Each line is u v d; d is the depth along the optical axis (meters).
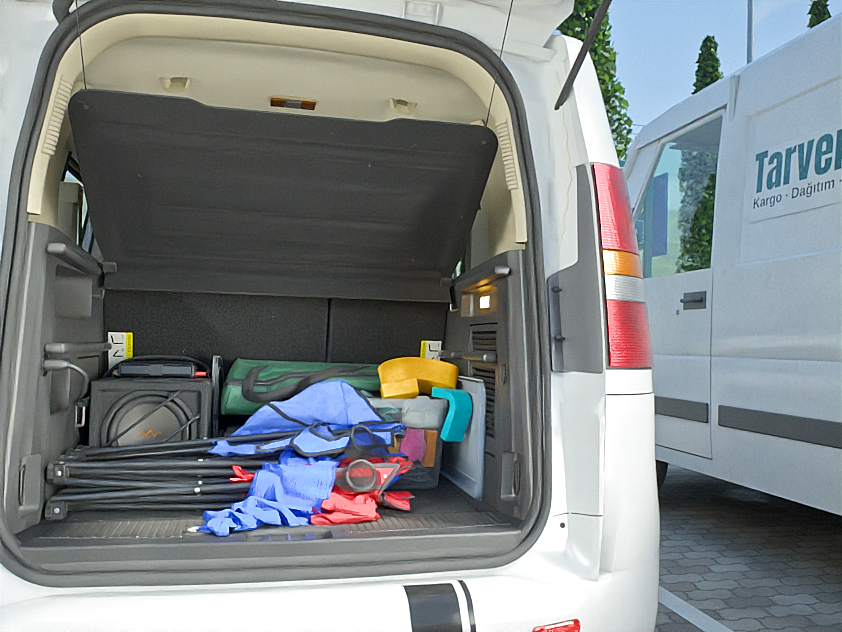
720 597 2.836
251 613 1.299
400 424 1.833
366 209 1.875
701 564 3.266
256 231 1.889
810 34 3.129
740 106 3.532
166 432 1.826
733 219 3.483
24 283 1.441
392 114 2.165
